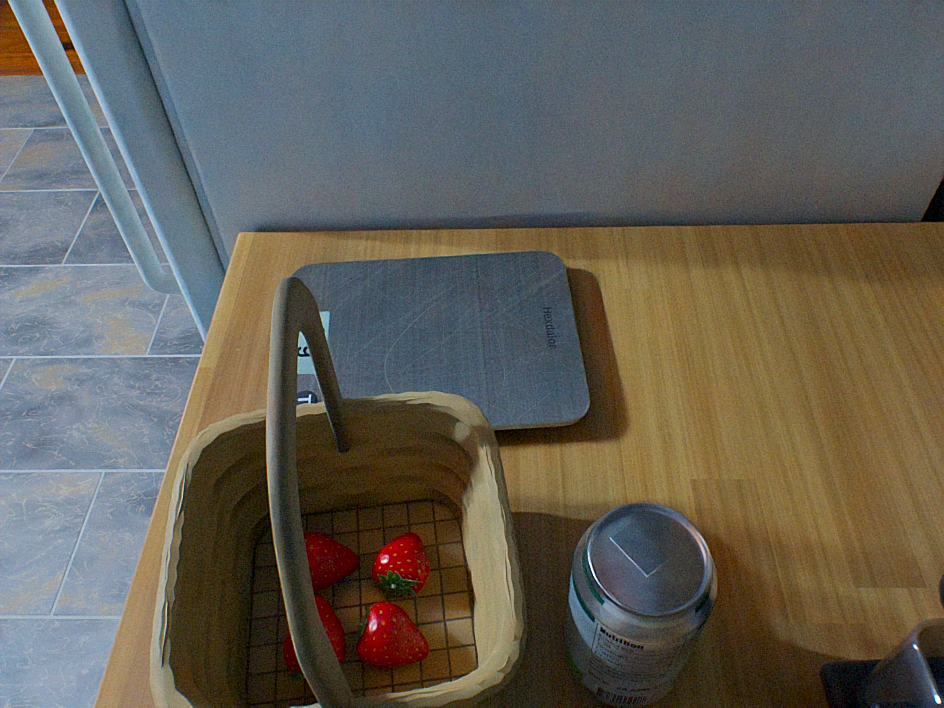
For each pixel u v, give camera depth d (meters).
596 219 0.694
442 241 0.680
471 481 0.469
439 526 0.499
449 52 0.578
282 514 0.270
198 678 0.391
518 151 0.642
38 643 1.398
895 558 0.481
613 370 0.582
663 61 0.580
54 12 2.929
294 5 0.554
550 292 0.611
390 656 0.429
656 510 0.376
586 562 0.362
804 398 0.560
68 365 1.814
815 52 0.573
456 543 0.491
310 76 0.595
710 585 0.355
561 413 0.537
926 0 0.543
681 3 0.547
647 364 0.585
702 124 0.620
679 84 0.594
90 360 1.821
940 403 0.553
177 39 0.574
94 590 1.459
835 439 0.537
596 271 0.650
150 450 1.655
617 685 0.396
